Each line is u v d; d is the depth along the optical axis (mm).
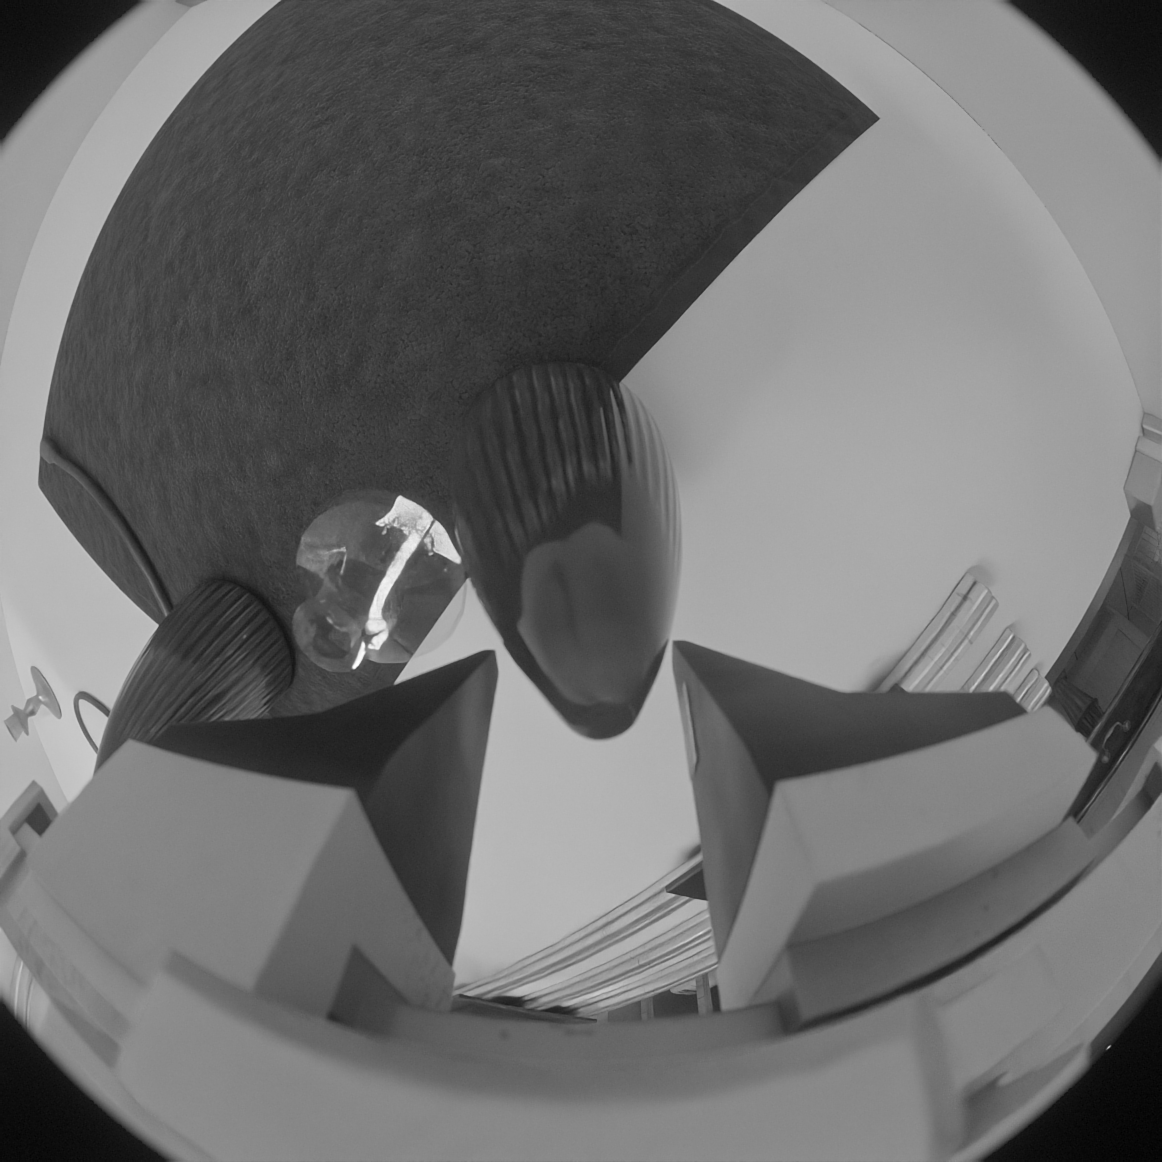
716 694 61
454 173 132
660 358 165
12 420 156
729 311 156
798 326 157
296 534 191
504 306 155
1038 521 180
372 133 121
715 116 118
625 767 243
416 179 132
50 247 104
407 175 131
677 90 113
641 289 151
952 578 196
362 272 148
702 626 208
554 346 161
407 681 76
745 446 177
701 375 167
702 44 99
